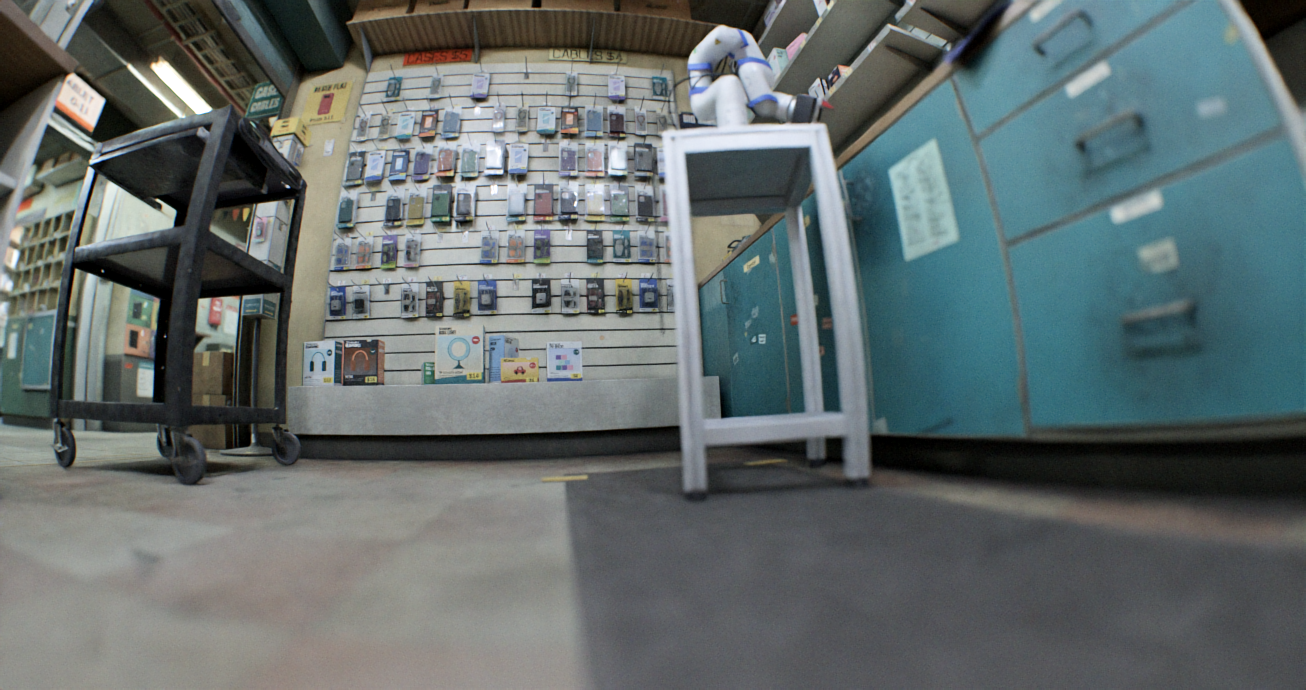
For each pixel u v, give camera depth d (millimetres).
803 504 698
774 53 1856
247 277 1222
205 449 1540
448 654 271
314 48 1812
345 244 1893
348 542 520
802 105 1087
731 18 2427
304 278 1878
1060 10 377
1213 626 107
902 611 289
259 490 799
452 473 1267
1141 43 275
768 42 1931
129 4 1098
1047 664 166
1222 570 146
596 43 2292
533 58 2259
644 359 2131
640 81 2338
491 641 298
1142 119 312
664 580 422
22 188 314
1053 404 506
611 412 1760
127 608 196
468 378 1713
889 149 842
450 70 2137
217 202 1300
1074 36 372
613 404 1766
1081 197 434
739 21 2451
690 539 562
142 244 757
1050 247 500
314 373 1576
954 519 486
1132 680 116
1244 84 158
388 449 1602
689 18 2156
